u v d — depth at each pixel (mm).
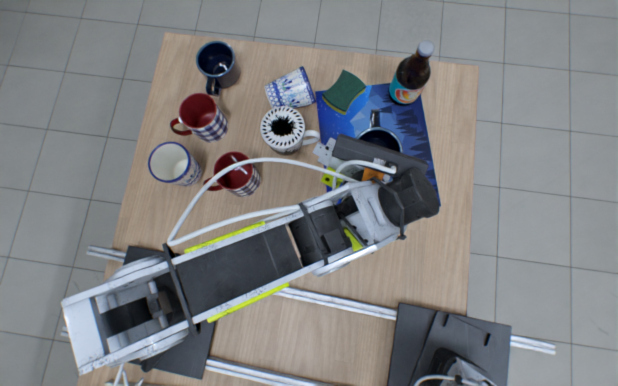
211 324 690
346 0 1836
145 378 699
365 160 440
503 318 1497
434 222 741
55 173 1700
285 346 702
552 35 1755
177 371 675
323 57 828
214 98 817
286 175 773
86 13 1876
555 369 1451
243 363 699
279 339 705
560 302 1502
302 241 361
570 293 1508
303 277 728
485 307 1508
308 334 705
